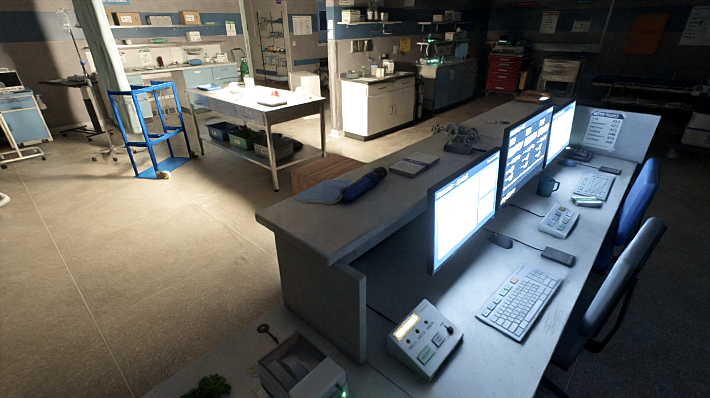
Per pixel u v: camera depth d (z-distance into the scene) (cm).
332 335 101.9
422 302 109.6
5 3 482.4
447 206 110.4
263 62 949.6
